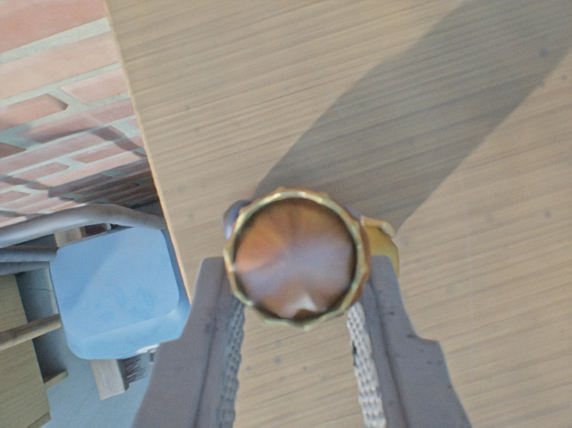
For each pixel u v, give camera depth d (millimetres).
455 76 198
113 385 974
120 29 204
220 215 198
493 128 196
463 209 194
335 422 191
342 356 192
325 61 200
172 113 201
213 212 198
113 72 404
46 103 417
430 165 196
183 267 197
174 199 199
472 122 196
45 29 308
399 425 79
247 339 194
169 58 203
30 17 291
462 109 197
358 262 93
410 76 198
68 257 662
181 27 203
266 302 96
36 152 539
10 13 281
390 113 198
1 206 734
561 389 188
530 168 194
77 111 462
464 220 194
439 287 193
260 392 193
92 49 351
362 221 155
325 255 93
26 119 438
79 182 733
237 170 199
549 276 191
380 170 196
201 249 197
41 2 281
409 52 199
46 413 979
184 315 669
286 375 193
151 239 661
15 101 401
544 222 193
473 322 191
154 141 201
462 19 199
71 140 537
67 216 455
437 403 82
